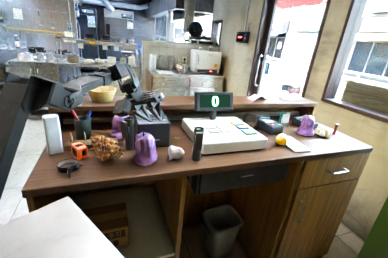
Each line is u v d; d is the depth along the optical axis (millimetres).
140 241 1065
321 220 1312
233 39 3475
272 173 1020
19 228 548
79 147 825
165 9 5086
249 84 3115
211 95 1159
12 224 557
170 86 3369
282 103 1415
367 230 1729
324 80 2023
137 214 1221
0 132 342
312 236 1347
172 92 3415
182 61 3784
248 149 1016
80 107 1013
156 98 710
